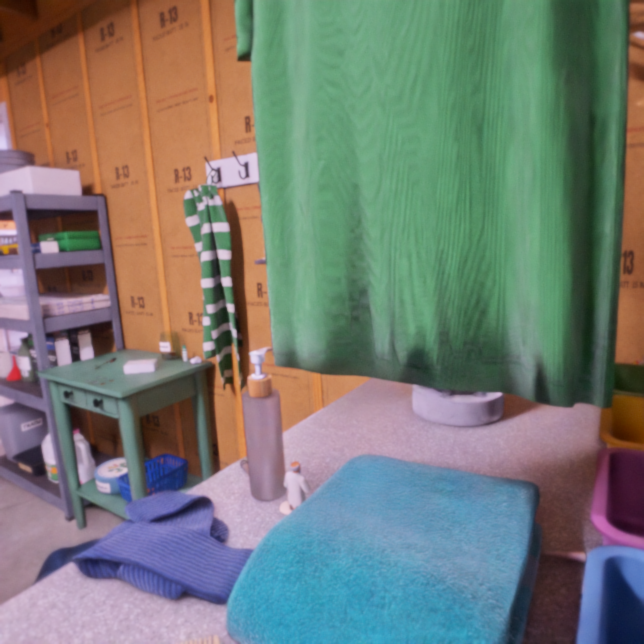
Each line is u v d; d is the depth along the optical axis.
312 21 0.392
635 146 1.026
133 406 1.633
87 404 1.776
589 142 0.312
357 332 0.433
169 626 0.403
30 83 2.338
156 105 1.853
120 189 2.076
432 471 0.539
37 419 2.519
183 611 0.420
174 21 1.716
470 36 0.328
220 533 0.525
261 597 0.371
